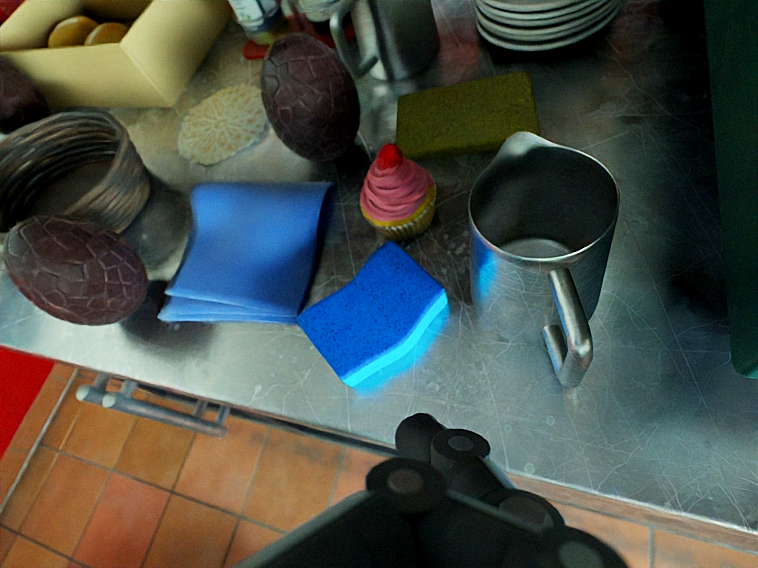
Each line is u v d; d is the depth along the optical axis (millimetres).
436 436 146
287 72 345
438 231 367
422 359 319
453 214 370
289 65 344
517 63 433
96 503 1336
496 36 435
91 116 492
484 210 280
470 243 258
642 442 258
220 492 1243
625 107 373
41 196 549
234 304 383
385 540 77
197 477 1283
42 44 677
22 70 599
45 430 1517
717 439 248
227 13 631
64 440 1476
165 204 482
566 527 80
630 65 392
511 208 298
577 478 258
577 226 293
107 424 1457
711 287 287
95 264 346
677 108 358
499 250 221
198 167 497
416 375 314
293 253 385
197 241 429
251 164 474
